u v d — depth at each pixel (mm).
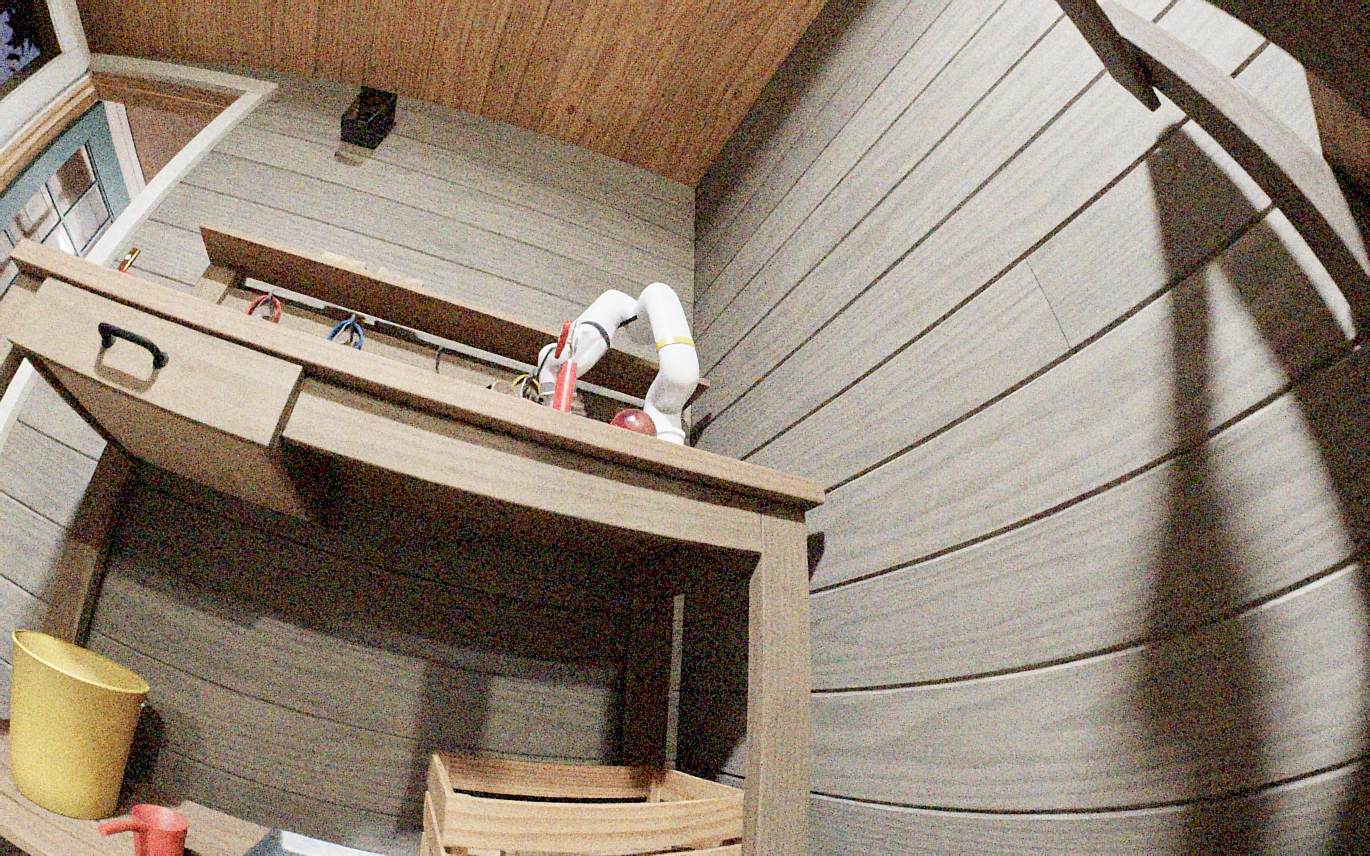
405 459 546
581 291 1496
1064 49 505
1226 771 170
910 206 813
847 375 876
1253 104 177
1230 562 248
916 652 562
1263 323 253
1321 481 178
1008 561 488
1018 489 506
